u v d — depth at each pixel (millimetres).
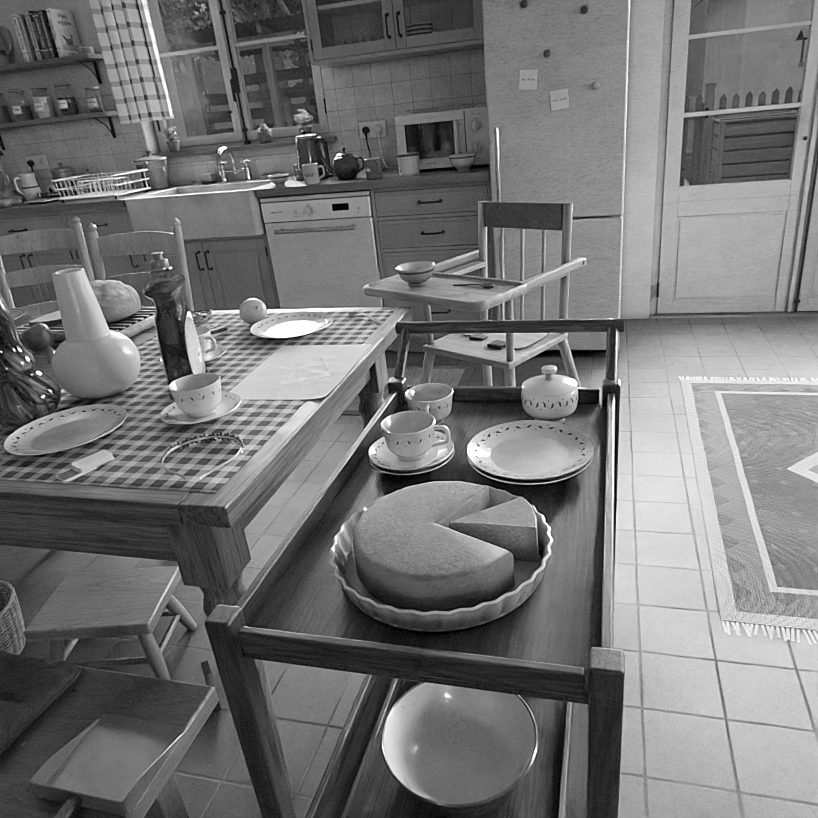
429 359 2020
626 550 1925
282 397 1235
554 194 3030
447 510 858
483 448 1086
